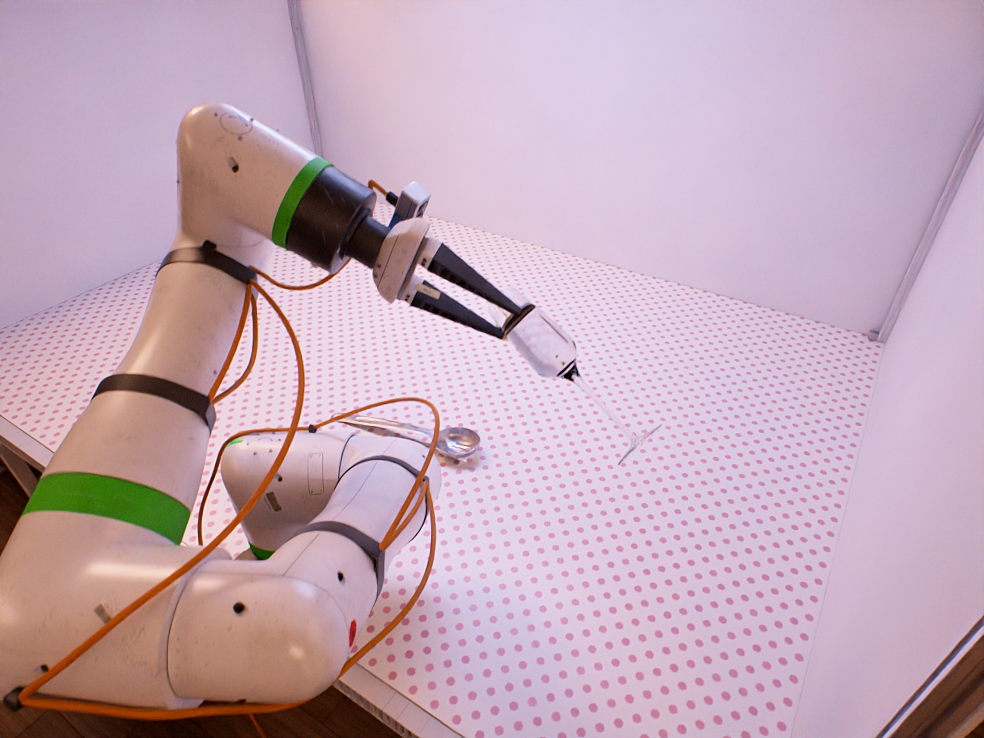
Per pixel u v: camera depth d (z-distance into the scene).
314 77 2.047
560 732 0.800
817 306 1.558
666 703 0.829
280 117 2.036
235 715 1.695
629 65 1.493
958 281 0.857
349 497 0.674
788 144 1.399
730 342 1.503
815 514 1.083
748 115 1.412
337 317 1.592
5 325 1.554
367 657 0.879
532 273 1.780
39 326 1.559
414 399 0.793
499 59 1.664
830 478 1.150
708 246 1.628
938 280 1.042
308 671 0.442
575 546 1.030
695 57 1.407
